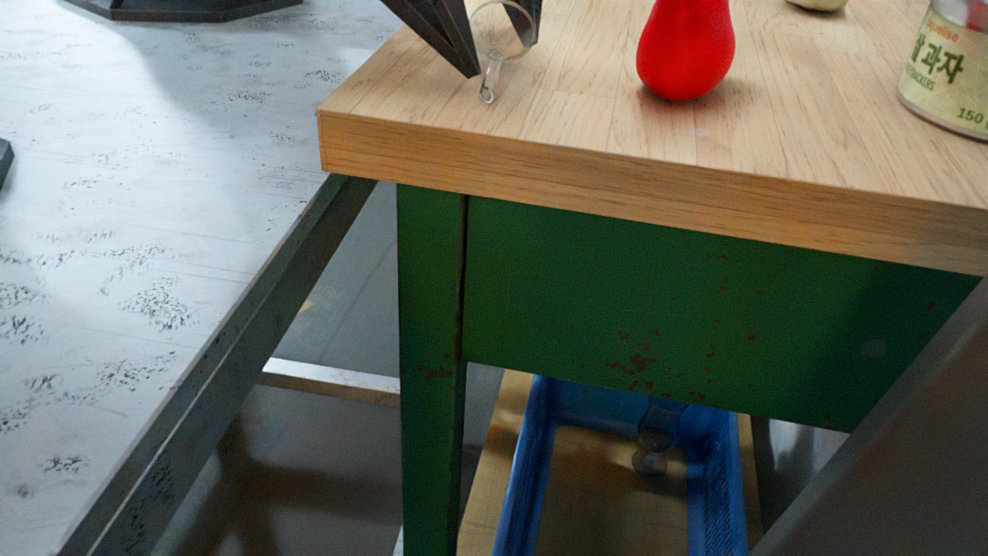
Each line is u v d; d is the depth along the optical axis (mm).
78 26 563
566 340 457
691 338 436
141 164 395
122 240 336
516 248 425
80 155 398
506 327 461
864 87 429
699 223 349
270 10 622
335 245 430
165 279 315
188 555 1110
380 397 1238
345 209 439
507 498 903
